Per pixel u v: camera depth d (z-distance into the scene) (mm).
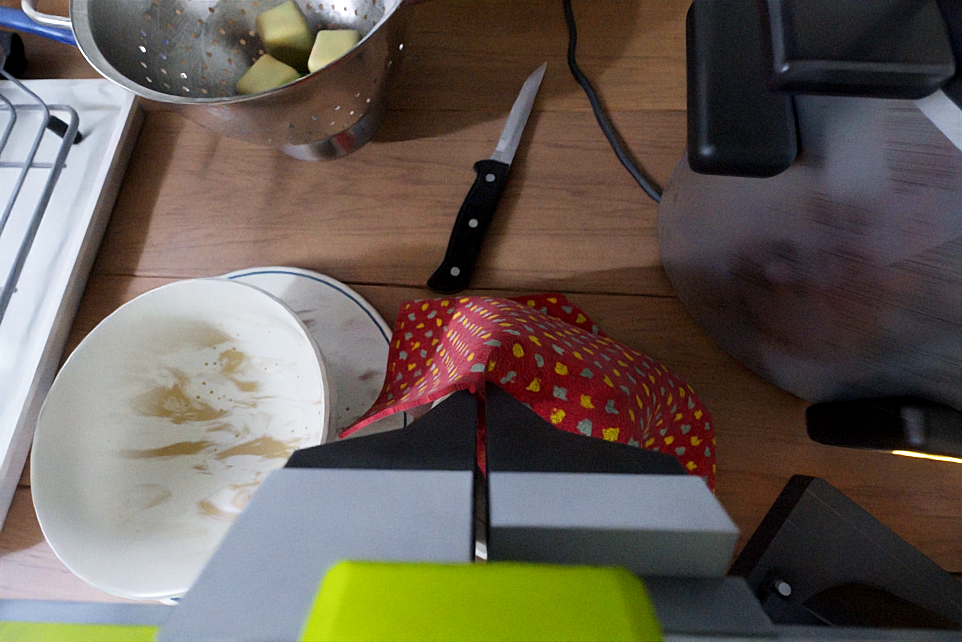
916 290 122
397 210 291
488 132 304
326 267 283
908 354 141
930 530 212
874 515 216
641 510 61
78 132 325
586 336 199
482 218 269
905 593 193
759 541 210
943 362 135
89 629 56
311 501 64
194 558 189
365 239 286
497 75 318
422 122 311
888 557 198
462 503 63
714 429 221
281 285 264
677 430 211
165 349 232
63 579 239
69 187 315
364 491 66
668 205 231
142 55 247
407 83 323
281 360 244
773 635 54
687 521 59
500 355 134
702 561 60
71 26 211
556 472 72
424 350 231
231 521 213
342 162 306
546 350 151
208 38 287
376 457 77
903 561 197
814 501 207
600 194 282
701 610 57
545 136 299
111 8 235
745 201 162
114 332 208
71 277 272
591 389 147
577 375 149
